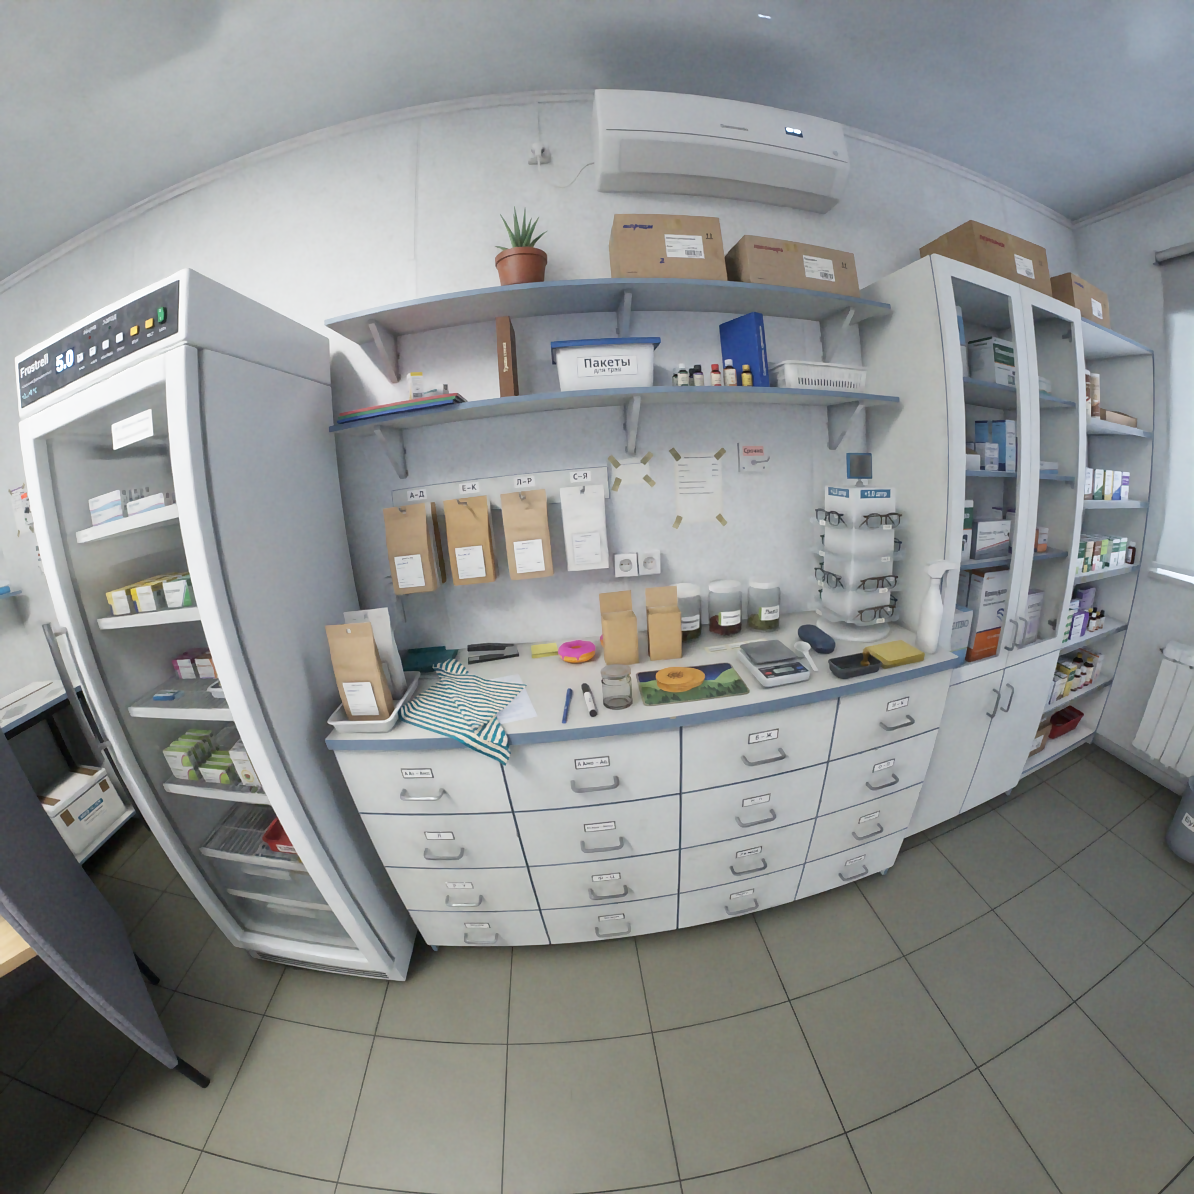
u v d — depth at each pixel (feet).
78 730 4.221
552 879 3.398
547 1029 2.865
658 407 4.141
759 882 3.693
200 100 1.869
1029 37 1.472
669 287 3.287
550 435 4.111
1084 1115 1.090
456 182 3.324
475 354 3.842
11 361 2.773
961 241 3.049
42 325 2.776
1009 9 1.320
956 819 4.545
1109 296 3.659
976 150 3.100
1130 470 4.033
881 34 1.949
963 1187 1.043
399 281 3.553
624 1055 2.595
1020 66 1.770
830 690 3.125
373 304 3.581
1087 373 3.349
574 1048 2.677
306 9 1.488
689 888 3.596
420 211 3.370
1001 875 3.467
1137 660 4.167
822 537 4.312
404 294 3.597
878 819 3.682
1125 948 2.000
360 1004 2.889
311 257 3.334
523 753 3.040
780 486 4.446
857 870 3.876
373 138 3.029
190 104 1.857
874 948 3.202
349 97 2.542
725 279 3.237
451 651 4.359
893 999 2.605
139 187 2.441
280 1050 2.209
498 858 3.284
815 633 3.873
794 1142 1.664
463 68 2.553
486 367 3.886
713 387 3.452
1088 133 2.145
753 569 4.636
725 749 3.203
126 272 2.899
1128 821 3.274
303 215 3.177
